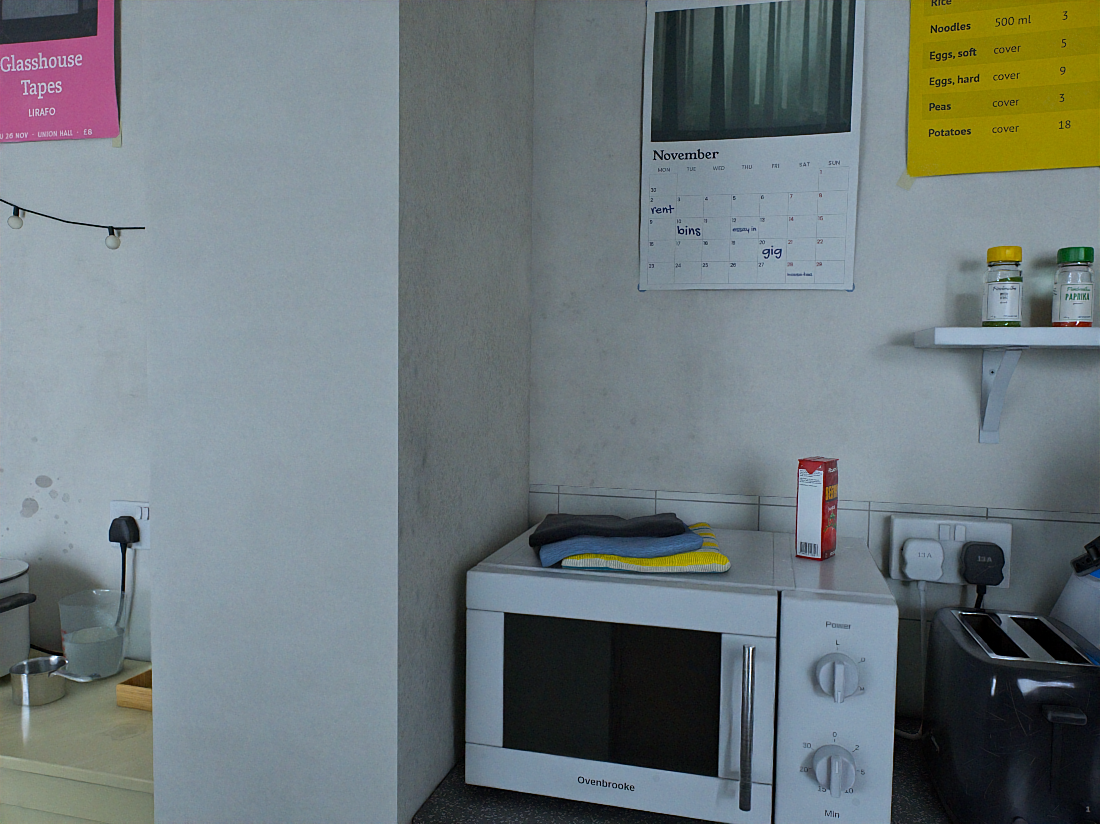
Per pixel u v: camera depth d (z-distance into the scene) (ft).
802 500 3.237
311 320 2.788
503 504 3.836
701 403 3.990
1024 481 3.644
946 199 3.665
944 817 2.955
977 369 3.669
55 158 4.890
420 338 2.880
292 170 2.776
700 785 2.824
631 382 4.072
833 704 2.696
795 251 3.825
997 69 3.580
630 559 2.993
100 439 4.914
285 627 2.877
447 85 3.051
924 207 3.689
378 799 2.819
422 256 2.877
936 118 3.638
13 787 3.701
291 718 2.891
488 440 3.606
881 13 3.693
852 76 3.709
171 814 3.045
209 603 2.953
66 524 5.012
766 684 2.749
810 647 2.706
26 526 5.092
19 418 5.062
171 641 3.004
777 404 3.898
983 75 3.595
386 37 2.664
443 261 3.061
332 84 2.722
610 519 3.496
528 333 4.150
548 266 4.150
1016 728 2.695
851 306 3.791
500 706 2.999
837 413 3.831
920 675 3.774
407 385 2.788
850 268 3.773
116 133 4.764
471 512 3.425
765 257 3.857
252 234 2.829
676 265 3.965
